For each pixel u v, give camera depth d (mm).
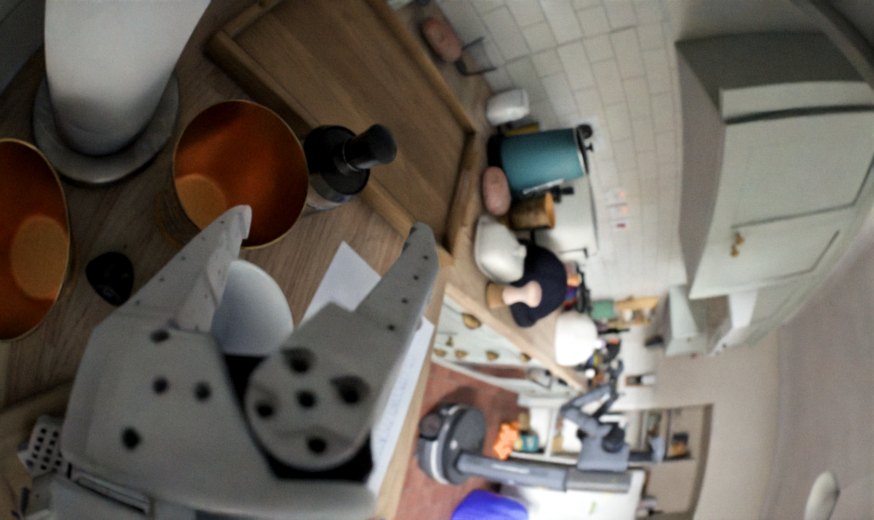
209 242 85
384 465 358
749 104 341
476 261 604
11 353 80
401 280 88
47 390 101
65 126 112
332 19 373
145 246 195
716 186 530
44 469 61
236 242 100
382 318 75
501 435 2609
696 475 1751
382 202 391
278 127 185
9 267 88
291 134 187
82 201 152
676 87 640
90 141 134
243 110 168
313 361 50
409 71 507
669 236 1192
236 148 206
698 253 788
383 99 442
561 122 891
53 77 75
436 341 1229
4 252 83
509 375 1850
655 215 1110
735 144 409
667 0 461
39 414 83
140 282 188
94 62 77
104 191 168
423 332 462
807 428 719
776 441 1099
